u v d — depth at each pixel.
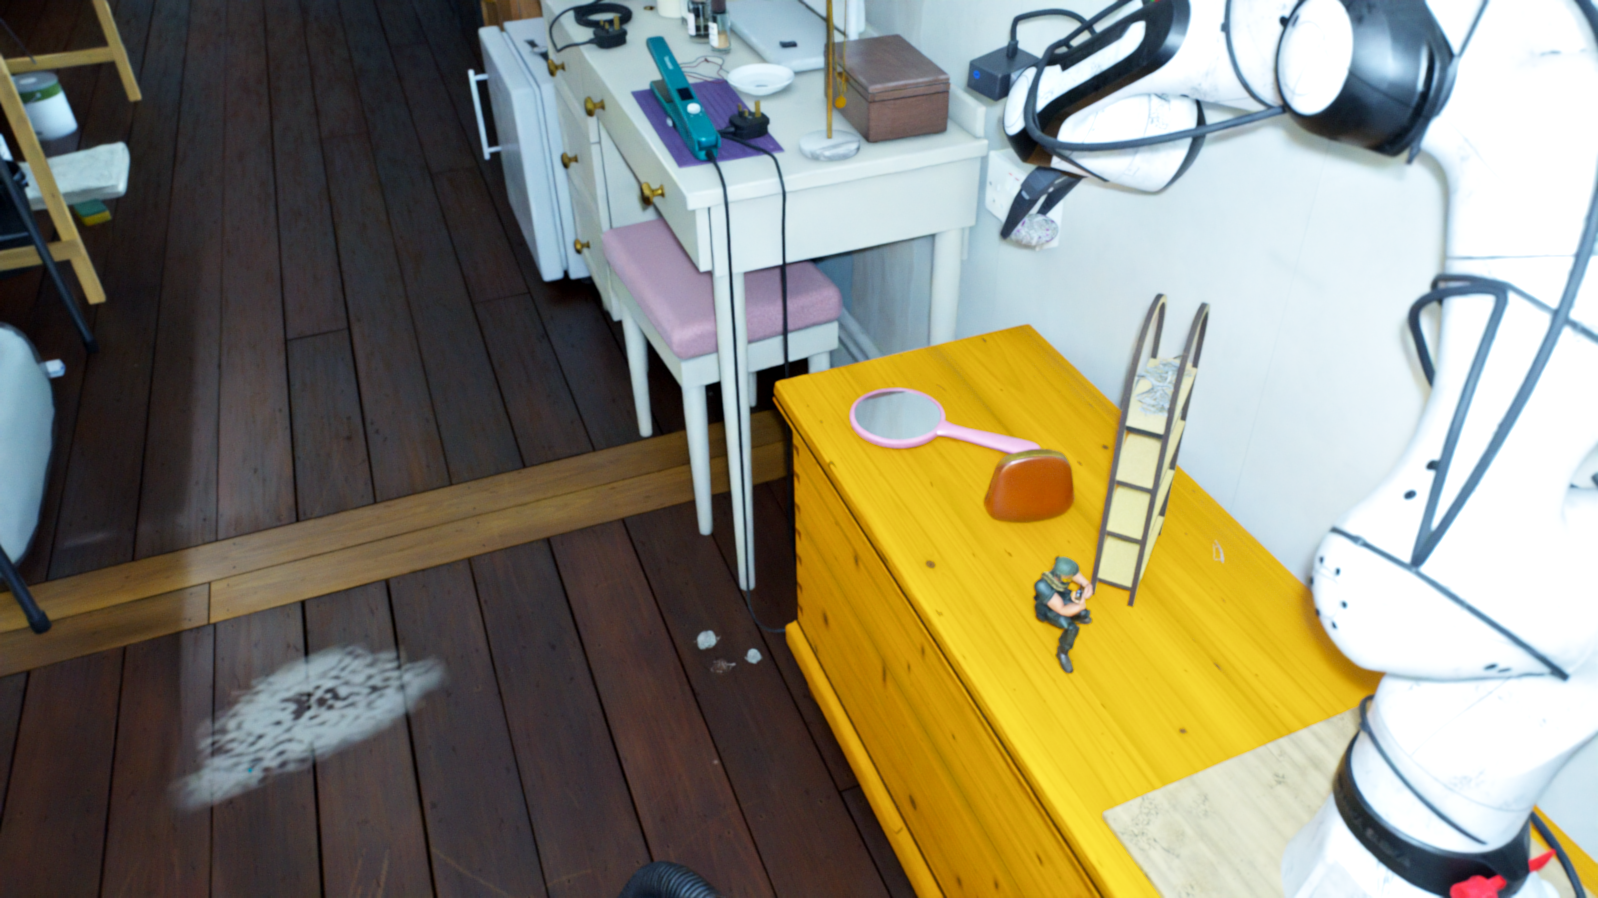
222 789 1.691
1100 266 1.488
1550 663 0.655
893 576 1.241
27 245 2.931
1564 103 0.620
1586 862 0.932
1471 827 0.758
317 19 4.564
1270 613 1.156
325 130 3.663
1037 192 1.266
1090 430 1.401
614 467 2.274
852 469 1.350
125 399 2.493
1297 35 0.709
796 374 2.521
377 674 1.862
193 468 2.297
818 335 1.951
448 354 2.611
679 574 2.031
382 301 2.804
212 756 1.740
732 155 1.599
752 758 1.717
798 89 1.800
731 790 1.673
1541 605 0.645
